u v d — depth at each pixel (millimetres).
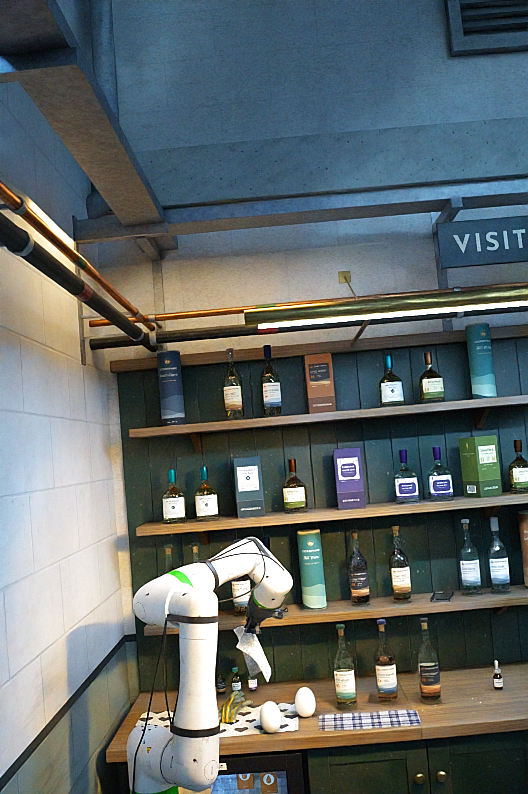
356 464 2812
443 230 2766
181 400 2884
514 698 2495
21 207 1493
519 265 3026
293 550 2949
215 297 3053
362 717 2444
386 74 3104
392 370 2991
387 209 2776
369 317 2152
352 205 2712
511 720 2314
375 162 3030
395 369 2991
